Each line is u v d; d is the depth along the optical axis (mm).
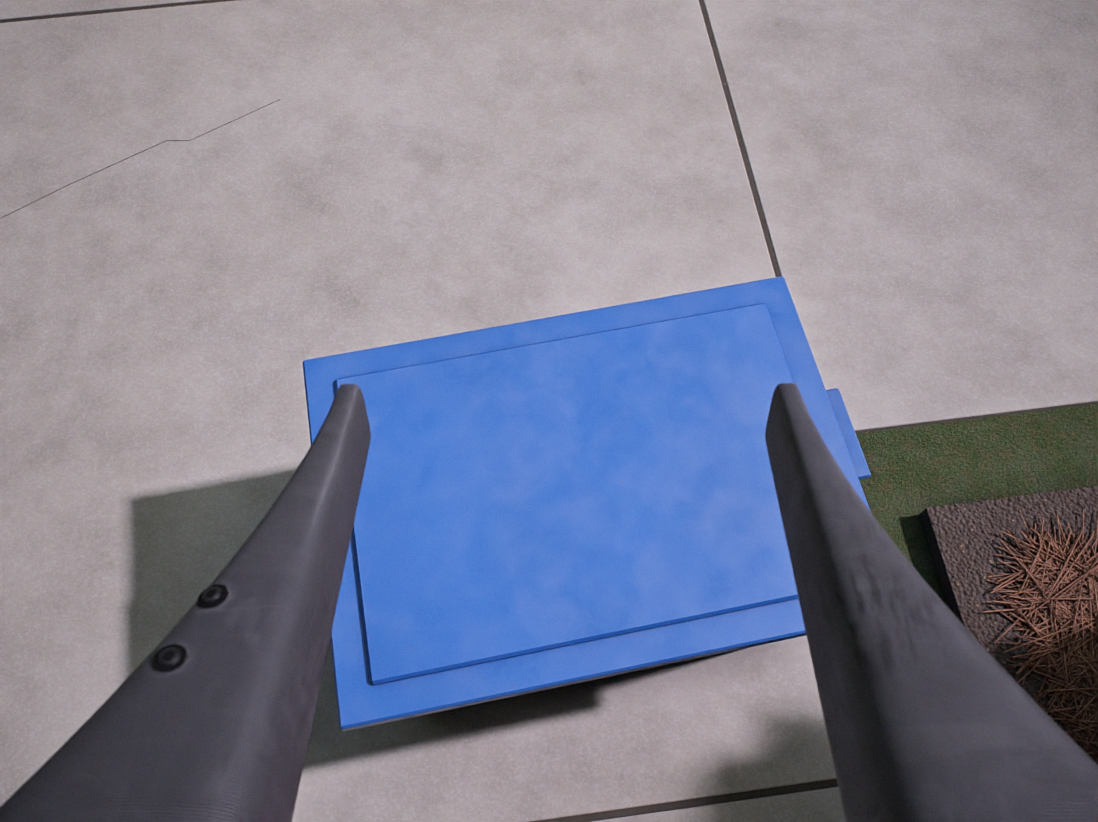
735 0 1721
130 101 1625
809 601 127
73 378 1393
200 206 1527
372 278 1465
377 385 1047
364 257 1482
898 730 102
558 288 1455
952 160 1558
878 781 100
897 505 1299
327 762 1160
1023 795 95
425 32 1691
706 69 1648
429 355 1070
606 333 1074
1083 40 1672
